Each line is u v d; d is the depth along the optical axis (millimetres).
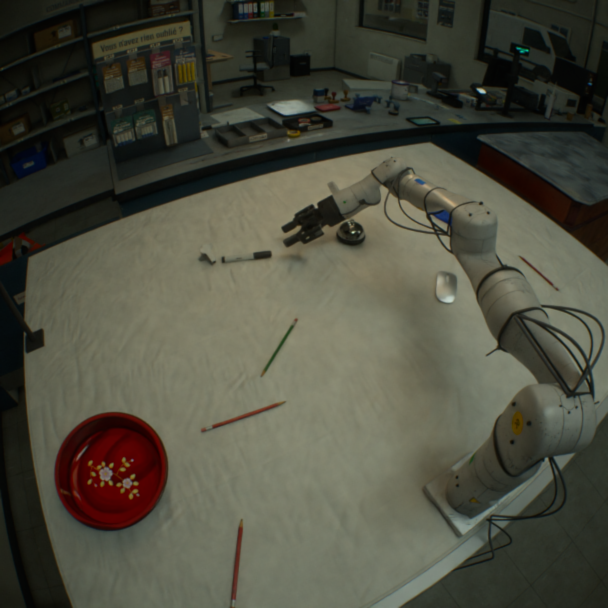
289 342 854
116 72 1091
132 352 823
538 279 1019
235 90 5368
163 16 2144
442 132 1849
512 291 507
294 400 754
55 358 799
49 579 1027
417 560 529
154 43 1163
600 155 1622
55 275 1008
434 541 551
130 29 2348
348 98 1987
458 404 744
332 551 547
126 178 1337
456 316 913
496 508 583
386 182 923
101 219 2787
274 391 768
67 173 1430
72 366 786
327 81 5775
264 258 1050
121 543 528
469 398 753
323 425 717
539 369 455
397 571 518
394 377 793
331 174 1399
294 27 5543
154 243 1102
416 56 4218
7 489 1271
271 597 488
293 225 1033
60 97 2431
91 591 451
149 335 859
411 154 1569
